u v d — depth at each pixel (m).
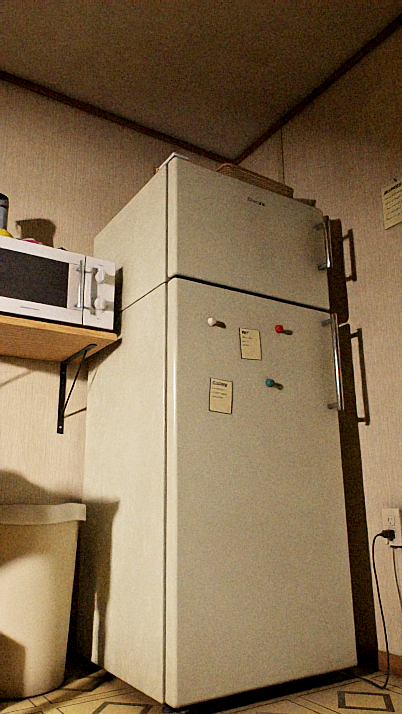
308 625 1.645
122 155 2.599
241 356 1.740
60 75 2.368
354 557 1.957
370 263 2.074
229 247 1.819
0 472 1.988
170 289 1.684
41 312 1.791
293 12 2.078
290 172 2.559
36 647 1.617
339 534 1.792
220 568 1.529
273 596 1.602
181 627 1.429
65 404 2.114
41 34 2.163
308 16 2.095
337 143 2.316
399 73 2.080
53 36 2.172
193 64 2.315
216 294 1.744
